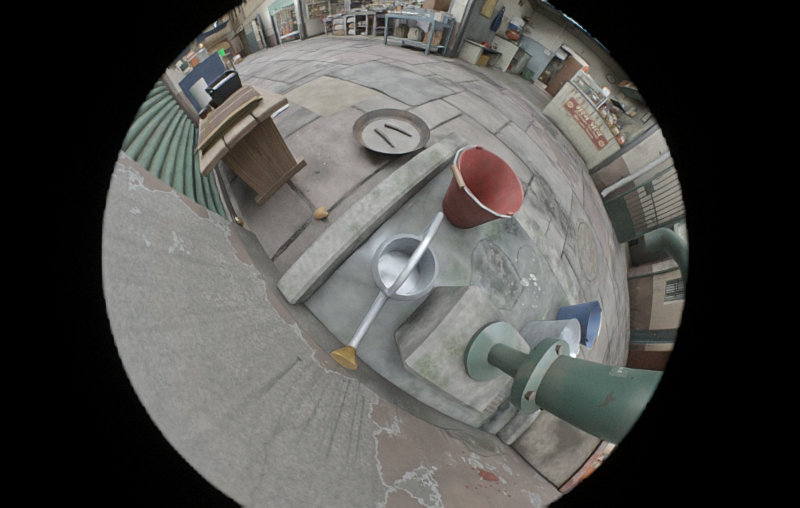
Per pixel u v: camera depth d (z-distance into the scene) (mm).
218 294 221
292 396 200
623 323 843
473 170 604
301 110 807
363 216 559
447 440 336
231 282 289
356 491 64
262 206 662
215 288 221
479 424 537
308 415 185
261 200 630
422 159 627
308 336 440
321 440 146
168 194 132
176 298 103
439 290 574
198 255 210
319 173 717
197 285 170
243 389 127
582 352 679
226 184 661
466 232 714
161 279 80
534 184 859
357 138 685
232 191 659
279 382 206
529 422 435
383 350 594
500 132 932
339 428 201
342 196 709
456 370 334
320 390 275
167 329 59
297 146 742
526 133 1009
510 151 895
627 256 1149
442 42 1108
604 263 883
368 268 647
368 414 302
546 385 128
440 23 654
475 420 544
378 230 678
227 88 203
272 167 554
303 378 269
